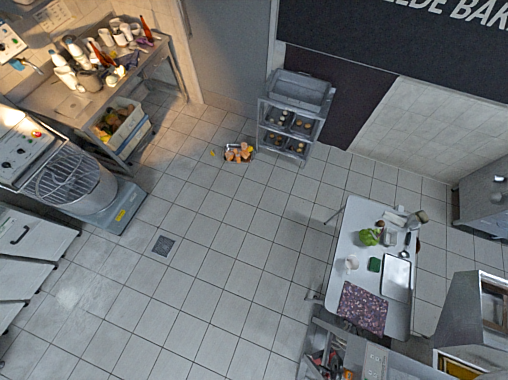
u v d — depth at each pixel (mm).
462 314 1116
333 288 1467
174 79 2858
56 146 1610
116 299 2011
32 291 1893
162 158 2668
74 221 2294
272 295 2087
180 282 2097
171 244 2246
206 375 1810
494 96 1698
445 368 1186
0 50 1356
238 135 2873
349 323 1818
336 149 2851
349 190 2605
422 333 2013
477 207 2194
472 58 1546
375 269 1501
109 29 2254
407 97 1968
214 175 2604
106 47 2133
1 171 1380
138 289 2054
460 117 1952
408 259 1572
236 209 2436
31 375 1757
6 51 1394
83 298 2002
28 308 1949
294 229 2371
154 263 2158
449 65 1630
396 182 2683
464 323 1090
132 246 2216
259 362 1864
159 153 2696
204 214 2394
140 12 2199
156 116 2939
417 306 2107
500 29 1372
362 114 2275
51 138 1589
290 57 2029
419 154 2470
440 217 2513
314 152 2814
